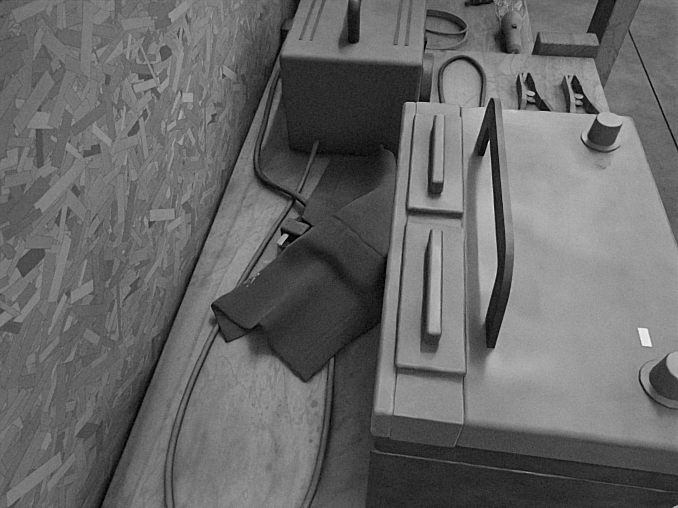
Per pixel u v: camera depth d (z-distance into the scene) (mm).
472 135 390
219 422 467
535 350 276
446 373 265
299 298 522
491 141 324
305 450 450
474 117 403
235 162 704
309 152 699
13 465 325
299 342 512
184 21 506
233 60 657
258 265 579
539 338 281
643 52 1863
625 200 344
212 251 593
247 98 730
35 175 319
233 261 583
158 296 507
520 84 766
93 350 402
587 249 319
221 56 614
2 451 314
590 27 968
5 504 321
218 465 444
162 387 489
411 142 386
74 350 377
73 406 383
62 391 368
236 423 466
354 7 572
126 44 407
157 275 500
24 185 311
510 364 271
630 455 252
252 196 648
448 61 822
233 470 441
